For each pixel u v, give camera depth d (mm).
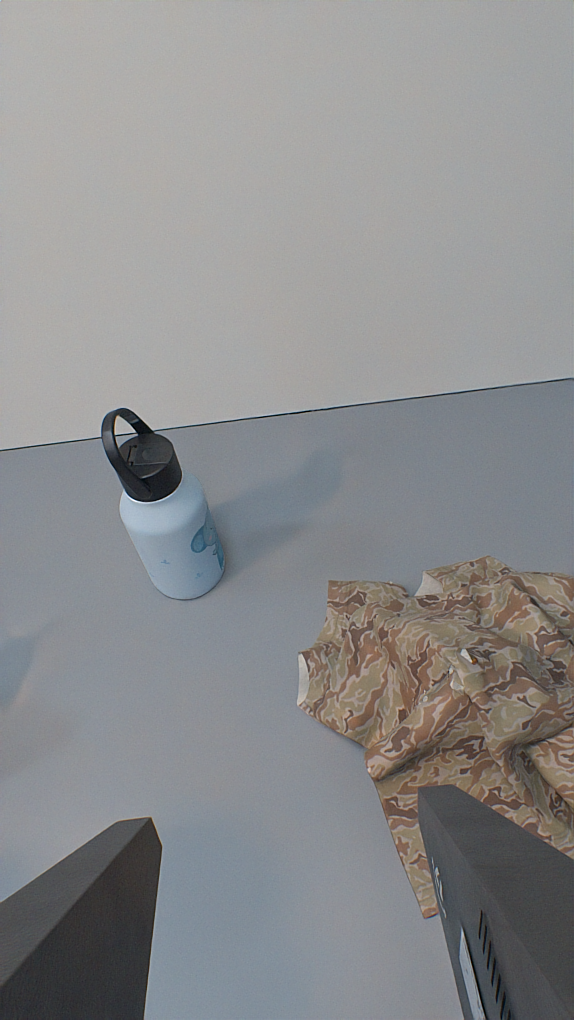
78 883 91
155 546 534
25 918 80
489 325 664
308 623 571
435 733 427
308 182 543
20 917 81
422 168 540
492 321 660
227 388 706
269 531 638
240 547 630
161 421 736
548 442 670
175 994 414
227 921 437
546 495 628
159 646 573
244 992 411
